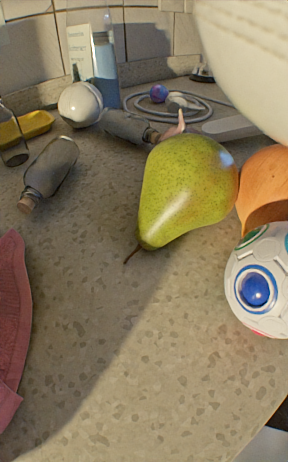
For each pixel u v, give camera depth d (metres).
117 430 0.095
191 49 0.542
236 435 0.090
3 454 0.078
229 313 0.141
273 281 0.093
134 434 0.094
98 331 0.135
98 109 0.302
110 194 0.223
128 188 0.228
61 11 0.303
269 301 0.093
